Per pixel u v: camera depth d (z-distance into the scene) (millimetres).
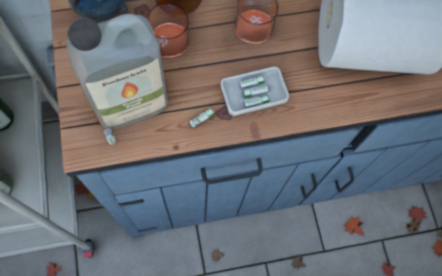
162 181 1037
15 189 1246
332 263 1720
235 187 1217
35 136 1298
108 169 904
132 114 870
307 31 996
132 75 743
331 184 1412
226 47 977
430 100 951
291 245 1737
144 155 892
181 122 917
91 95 758
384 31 813
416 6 804
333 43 857
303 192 1348
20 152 1281
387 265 1721
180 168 972
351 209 1790
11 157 1276
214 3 1012
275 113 930
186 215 1435
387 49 832
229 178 991
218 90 943
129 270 1689
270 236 1746
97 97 767
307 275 1703
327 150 1055
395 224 1777
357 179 1416
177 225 1561
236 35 987
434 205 1806
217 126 917
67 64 951
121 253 1707
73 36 664
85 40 662
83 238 1721
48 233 1525
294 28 998
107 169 902
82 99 927
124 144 898
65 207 1556
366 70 969
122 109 835
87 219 1744
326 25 925
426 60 847
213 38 983
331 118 931
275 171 1142
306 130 921
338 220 1775
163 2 1009
